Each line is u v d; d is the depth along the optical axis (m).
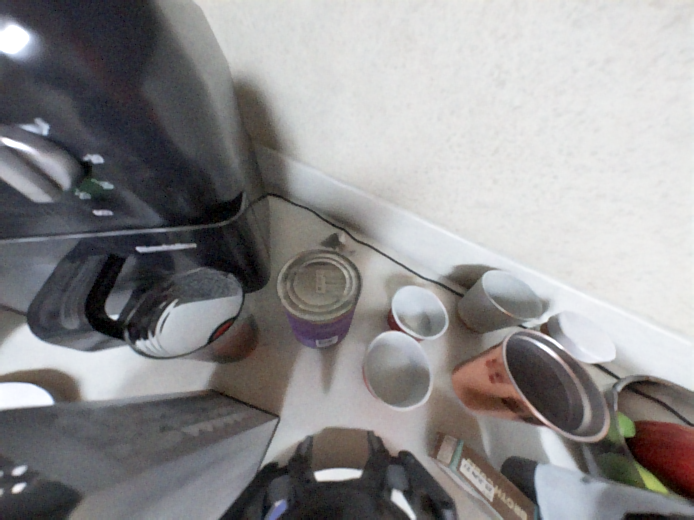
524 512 0.164
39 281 0.177
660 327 0.257
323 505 0.077
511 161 0.240
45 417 0.080
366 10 0.224
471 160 0.262
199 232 0.182
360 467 0.206
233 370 0.246
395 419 0.236
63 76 0.097
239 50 0.340
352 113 0.306
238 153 0.218
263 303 0.308
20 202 0.128
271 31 0.293
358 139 0.327
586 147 0.202
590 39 0.164
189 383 0.232
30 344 0.236
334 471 0.188
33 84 0.095
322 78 0.296
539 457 0.231
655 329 0.257
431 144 0.275
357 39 0.245
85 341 0.160
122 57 0.107
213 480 0.120
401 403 0.233
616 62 0.164
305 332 0.220
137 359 0.240
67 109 0.103
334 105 0.313
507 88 0.205
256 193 0.295
